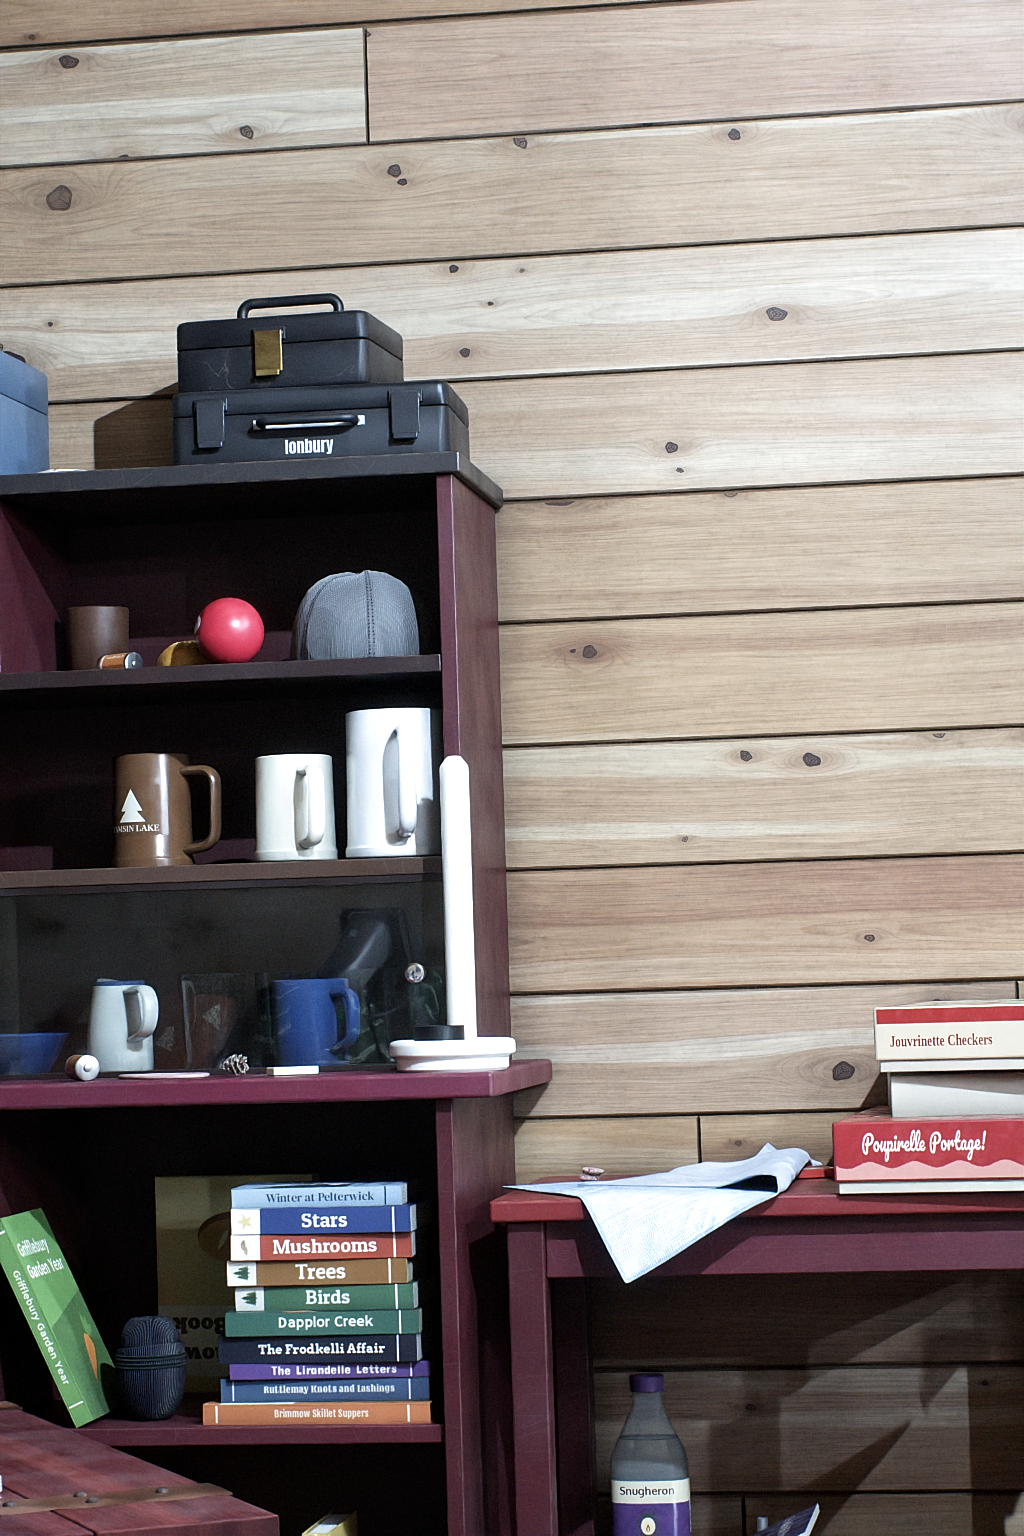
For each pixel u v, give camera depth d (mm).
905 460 3941
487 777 3868
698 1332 3925
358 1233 3589
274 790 3753
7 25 4107
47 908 4048
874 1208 3506
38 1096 3596
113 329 4083
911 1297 3893
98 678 3754
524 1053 3970
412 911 3986
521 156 4023
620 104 4010
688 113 3998
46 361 4093
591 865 3970
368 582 3764
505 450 4008
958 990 3903
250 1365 3598
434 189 4035
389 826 3712
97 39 4102
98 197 4093
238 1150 4001
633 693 3973
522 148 4023
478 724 3819
